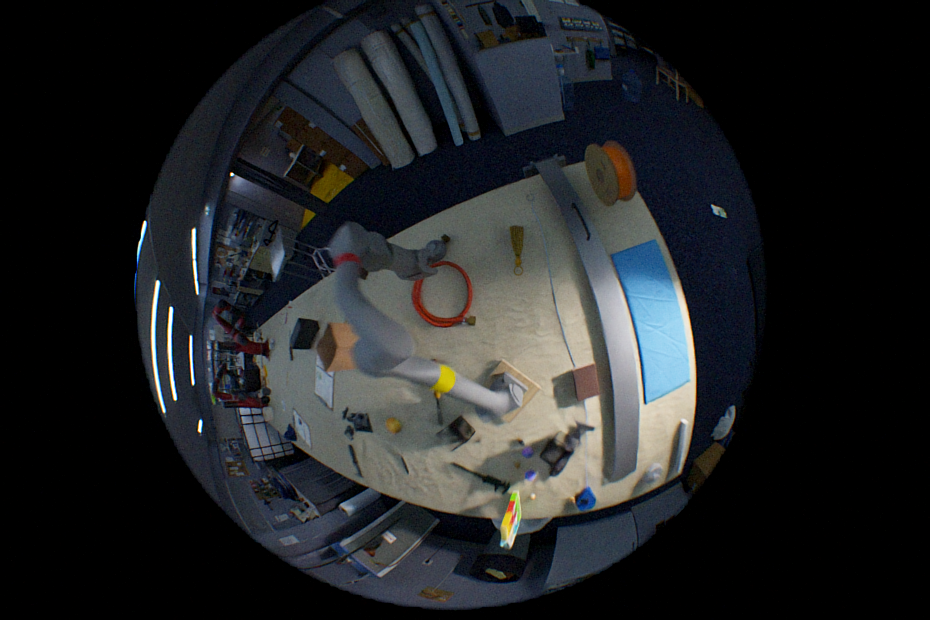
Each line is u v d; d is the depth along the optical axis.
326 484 1.532
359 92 1.251
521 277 0.616
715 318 0.609
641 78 0.841
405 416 0.705
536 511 0.401
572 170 0.582
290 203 3.307
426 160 2.112
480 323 0.648
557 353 0.528
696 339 0.701
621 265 0.473
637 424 0.342
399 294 0.814
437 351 0.696
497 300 0.637
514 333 0.595
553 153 1.444
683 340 0.331
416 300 0.772
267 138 2.543
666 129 0.830
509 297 0.622
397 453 0.689
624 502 0.594
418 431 0.669
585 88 1.324
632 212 0.468
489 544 0.785
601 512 0.660
